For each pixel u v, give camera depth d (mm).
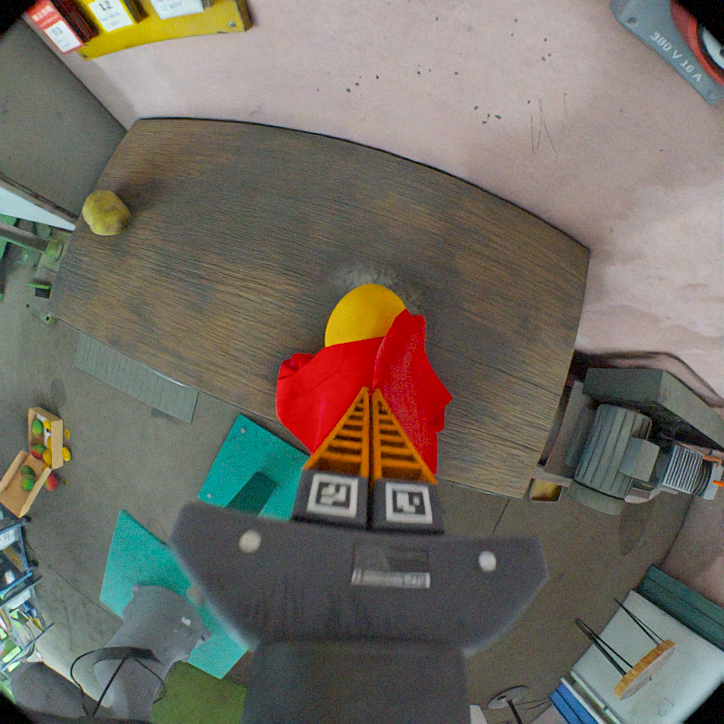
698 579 840
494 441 338
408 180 337
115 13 93
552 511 1210
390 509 102
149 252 331
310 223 335
